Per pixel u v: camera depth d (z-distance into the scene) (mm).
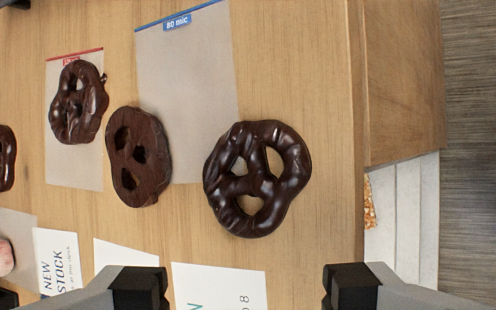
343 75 282
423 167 988
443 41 1044
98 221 427
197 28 347
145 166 354
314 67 293
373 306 80
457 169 1041
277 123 294
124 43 396
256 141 302
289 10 301
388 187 540
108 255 420
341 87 283
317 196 296
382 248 547
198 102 349
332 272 90
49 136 471
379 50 340
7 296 521
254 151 304
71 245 455
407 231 766
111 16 405
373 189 551
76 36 437
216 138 341
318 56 291
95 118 404
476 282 1020
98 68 418
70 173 451
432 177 978
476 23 996
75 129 412
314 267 299
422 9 634
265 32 313
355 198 284
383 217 545
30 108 493
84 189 438
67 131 420
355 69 289
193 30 349
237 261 335
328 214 292
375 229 552
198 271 356
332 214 291
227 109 334
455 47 1028
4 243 516
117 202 409
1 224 551
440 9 1042
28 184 503
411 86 488
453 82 1037
